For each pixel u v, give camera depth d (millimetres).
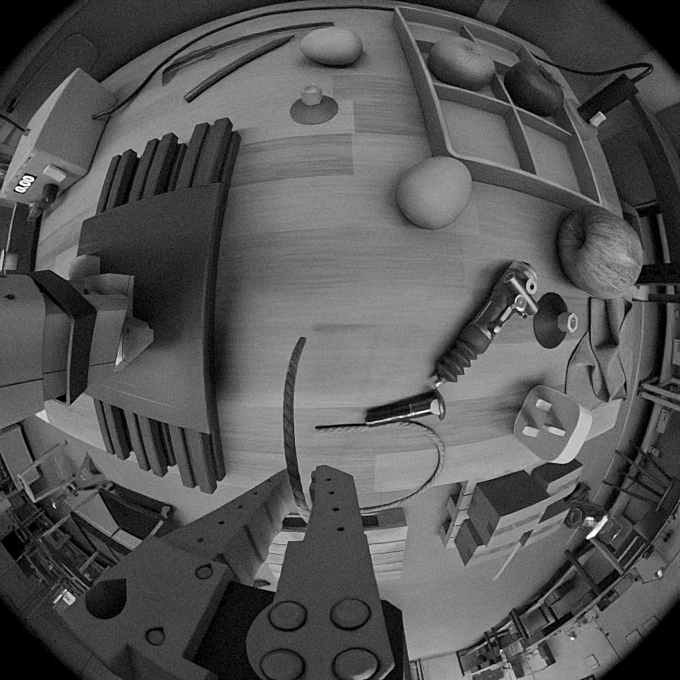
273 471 177
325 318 161
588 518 677
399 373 165
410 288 158
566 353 160
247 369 166
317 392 167
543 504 645
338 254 156
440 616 1334
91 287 103
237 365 166
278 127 143
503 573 1217
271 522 69
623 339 145
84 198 148
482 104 123
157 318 126
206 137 121
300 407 169
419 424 169
